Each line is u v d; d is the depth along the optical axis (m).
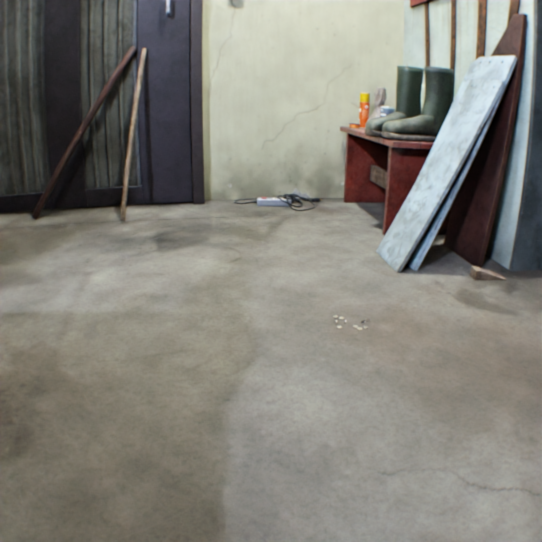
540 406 0.807
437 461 0.694
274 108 2.247
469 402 0.838
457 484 0.641
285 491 0.644
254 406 0.839
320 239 1.782
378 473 0.676
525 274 1.474
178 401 0.845
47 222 2.001
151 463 0.688
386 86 2.280
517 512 0.570
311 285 1.368
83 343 1.026
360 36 2.162
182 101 2.103
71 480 0.633
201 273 1.442
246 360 0.986
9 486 0.598
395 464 0.694
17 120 2.021
